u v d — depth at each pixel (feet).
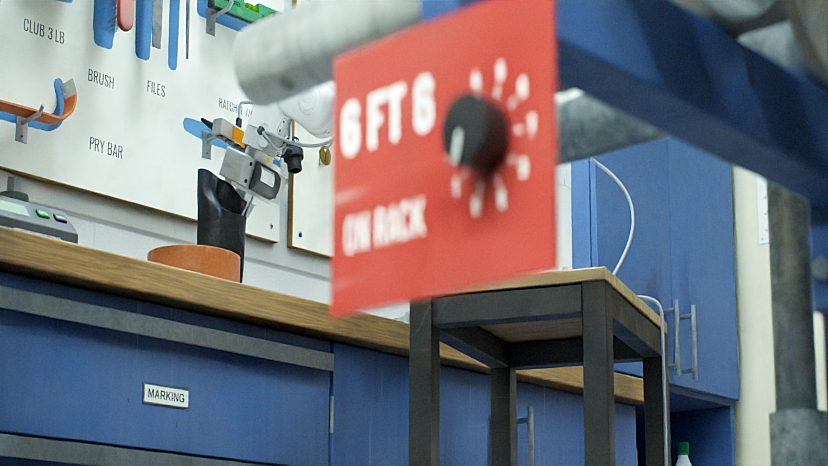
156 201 9.756
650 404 8.212
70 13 9.414
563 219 7.917
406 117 2.377
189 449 7.344
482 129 2.163
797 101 3.168
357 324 8.187
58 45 9.313
